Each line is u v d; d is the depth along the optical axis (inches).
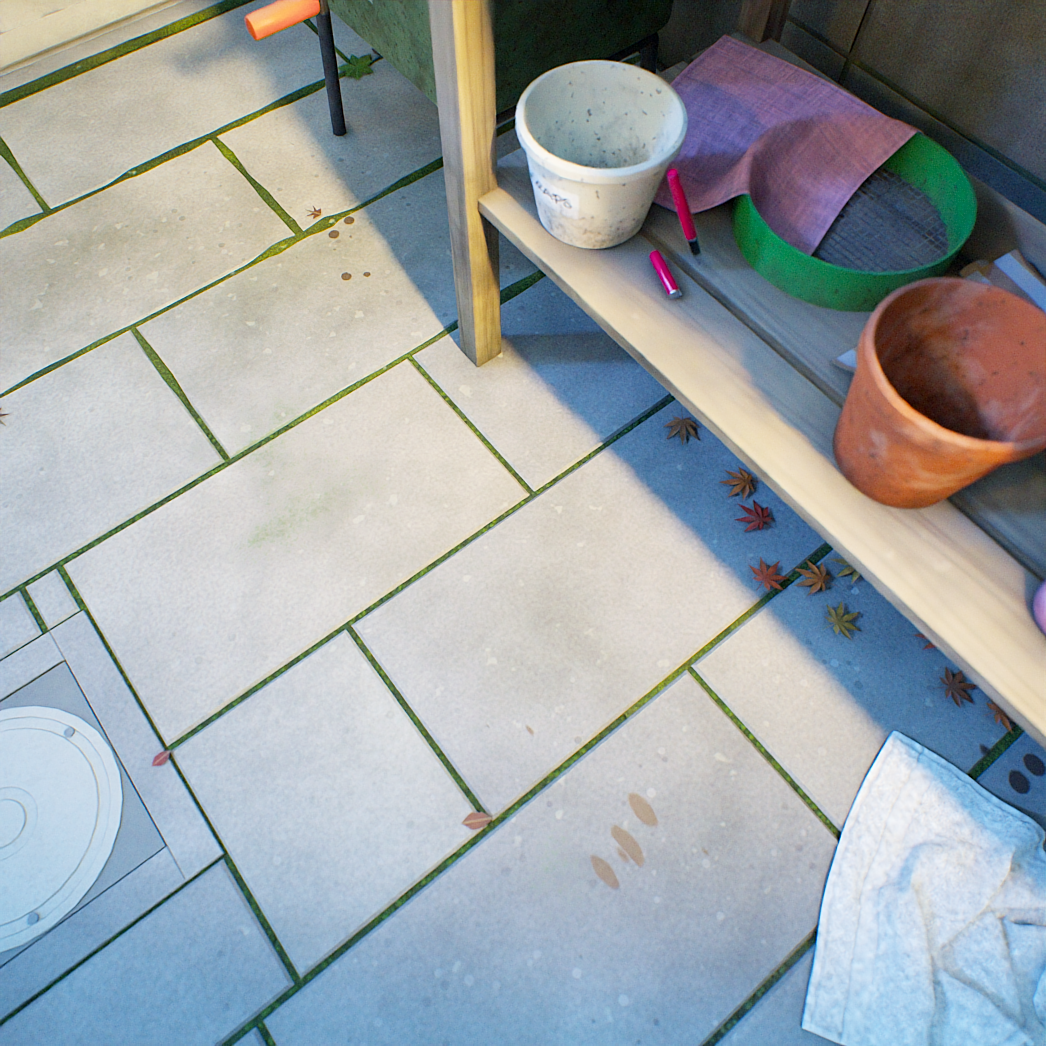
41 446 43.43
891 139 34.69
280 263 49.42
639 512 41.77
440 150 53.95
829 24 45.88
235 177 52.75
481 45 29.48
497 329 44.17
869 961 32.39
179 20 60.04
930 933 32.32
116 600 39.57
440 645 38.55
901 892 32.83
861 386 25.65
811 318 32.47
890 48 43.83
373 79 57.19
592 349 46.56
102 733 36.75
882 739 36.68
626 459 43.20
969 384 28.23
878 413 24.57
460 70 29.70
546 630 38.90
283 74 57.37
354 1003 31.95
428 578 40.09
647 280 33.34
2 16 54.92
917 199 35.50
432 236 50.48
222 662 38.17
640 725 36.90
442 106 32.08
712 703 37.37
